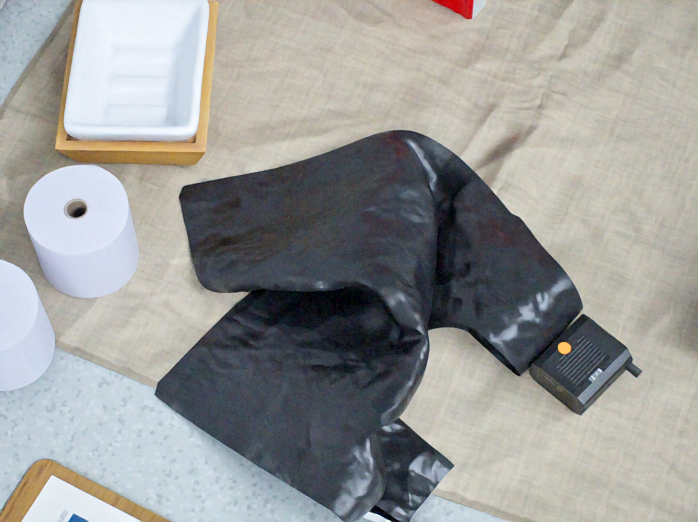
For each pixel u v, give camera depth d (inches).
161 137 40.32
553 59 43.48
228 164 41.90
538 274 38.18
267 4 44.53
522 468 37.71
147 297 40.01
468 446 38.00
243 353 38.59
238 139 42.29
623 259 40.48
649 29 44.08
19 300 37.41
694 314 39.68
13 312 37.27
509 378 38.87
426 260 38.77
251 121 42.56
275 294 39.77
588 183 41.59
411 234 38.90
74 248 38.08
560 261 40.46
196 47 41.41
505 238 39.26
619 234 40.84
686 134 42.34
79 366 39.12
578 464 37.75
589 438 38.07
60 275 39.13
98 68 42.00
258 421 37.29
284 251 38.59
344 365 37.12
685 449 37.91
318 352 37.79
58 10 44.54
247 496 37.45
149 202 41.37
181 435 38.21
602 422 38.27
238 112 42.71
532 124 42.03
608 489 37.43
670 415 38.35
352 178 40.37
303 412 36.50
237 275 38.93
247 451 37.14
